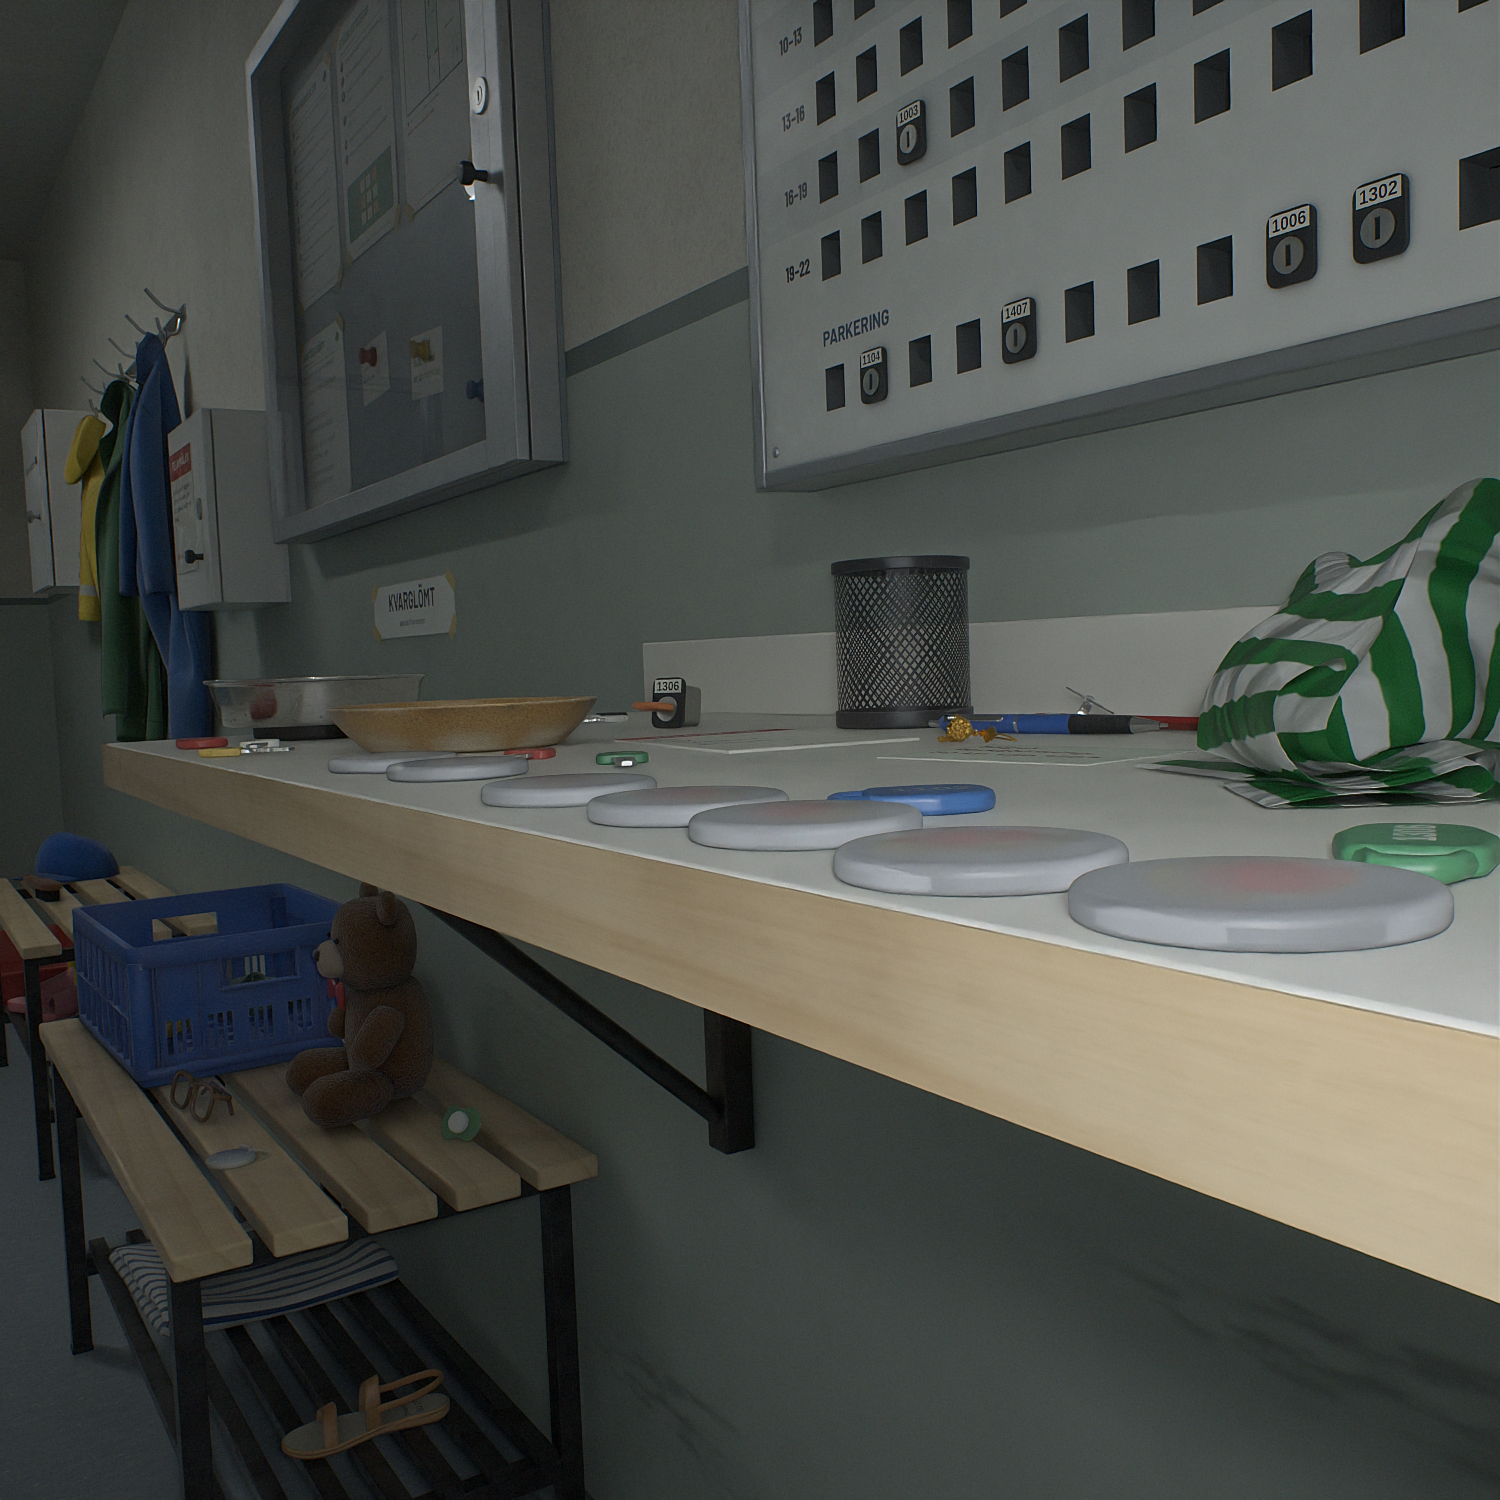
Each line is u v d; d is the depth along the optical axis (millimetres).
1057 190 755
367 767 612
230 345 2493
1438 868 243
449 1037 1782
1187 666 740
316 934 1783
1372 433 659
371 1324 1734
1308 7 622
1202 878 221
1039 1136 882
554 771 588
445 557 1678
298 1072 1593
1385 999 172
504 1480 1413
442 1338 1690
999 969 222
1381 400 654
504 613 1540
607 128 1268
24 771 4949
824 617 1038
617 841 351
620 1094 1380
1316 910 197
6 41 3214
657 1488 1371
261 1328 2056
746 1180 1188
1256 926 197
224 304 2510
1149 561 777
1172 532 762
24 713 4942
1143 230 708
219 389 2586
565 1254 1448
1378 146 599
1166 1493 813
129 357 3180
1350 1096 171
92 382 3809
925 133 839
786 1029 276
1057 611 838
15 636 4918
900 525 956
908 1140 996
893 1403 1033
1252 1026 182
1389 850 256
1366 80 602
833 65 911
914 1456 1015
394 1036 1521
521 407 1348
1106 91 722
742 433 1114
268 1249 1287
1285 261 636
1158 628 755
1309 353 630
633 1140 1363
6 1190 2657
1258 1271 747
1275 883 214
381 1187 1333
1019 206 779
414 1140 1463
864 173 898
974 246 812
